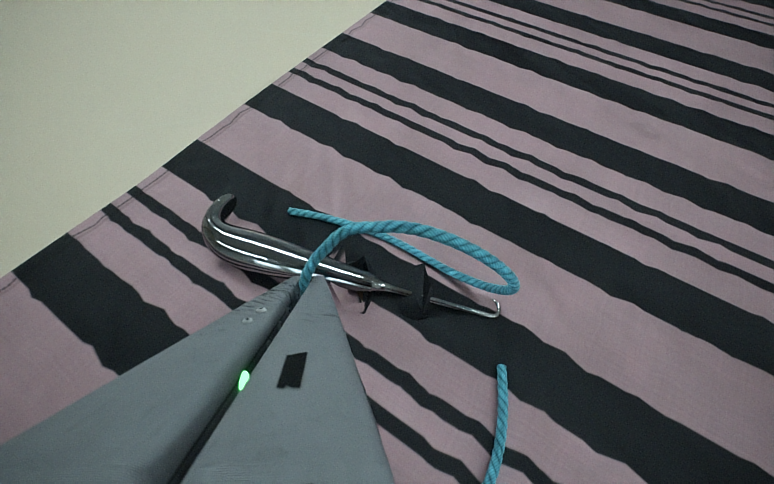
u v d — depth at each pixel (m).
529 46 0.318
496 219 0.212
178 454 0.060
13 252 0.192
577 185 0.229
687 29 0.342
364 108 0.265
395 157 0.238
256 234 0.177
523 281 0.185
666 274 0.195
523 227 0.209
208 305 0.178
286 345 0.086
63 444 0.056
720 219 0.217
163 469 0.056
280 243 0.175
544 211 0.216
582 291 0.187
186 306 0.178
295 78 0.283
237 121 0.253
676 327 0.178
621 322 0.179
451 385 0.161
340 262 0.178
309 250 0.178
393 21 0.336
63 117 0.252
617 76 0.296
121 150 0.236
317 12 0.343
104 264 0.189
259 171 0.228
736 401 0.160
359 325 0.173
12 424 0.148
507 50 0.313
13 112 0.254
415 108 0.267
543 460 0.146
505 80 0.289
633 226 0.212
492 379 0.162
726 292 0.190
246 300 0.180
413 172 0.231
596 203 0.221
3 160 0.228
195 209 0.210
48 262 0.189
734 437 0.152
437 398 0.158
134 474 0.051
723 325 0.180
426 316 0.174
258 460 0.052
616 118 0.266
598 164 0.239
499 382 0.157
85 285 0.182
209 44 0.308
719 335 0.177
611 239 0.206
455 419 0.153
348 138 0.247
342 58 0.300
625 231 0.210
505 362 0.166
